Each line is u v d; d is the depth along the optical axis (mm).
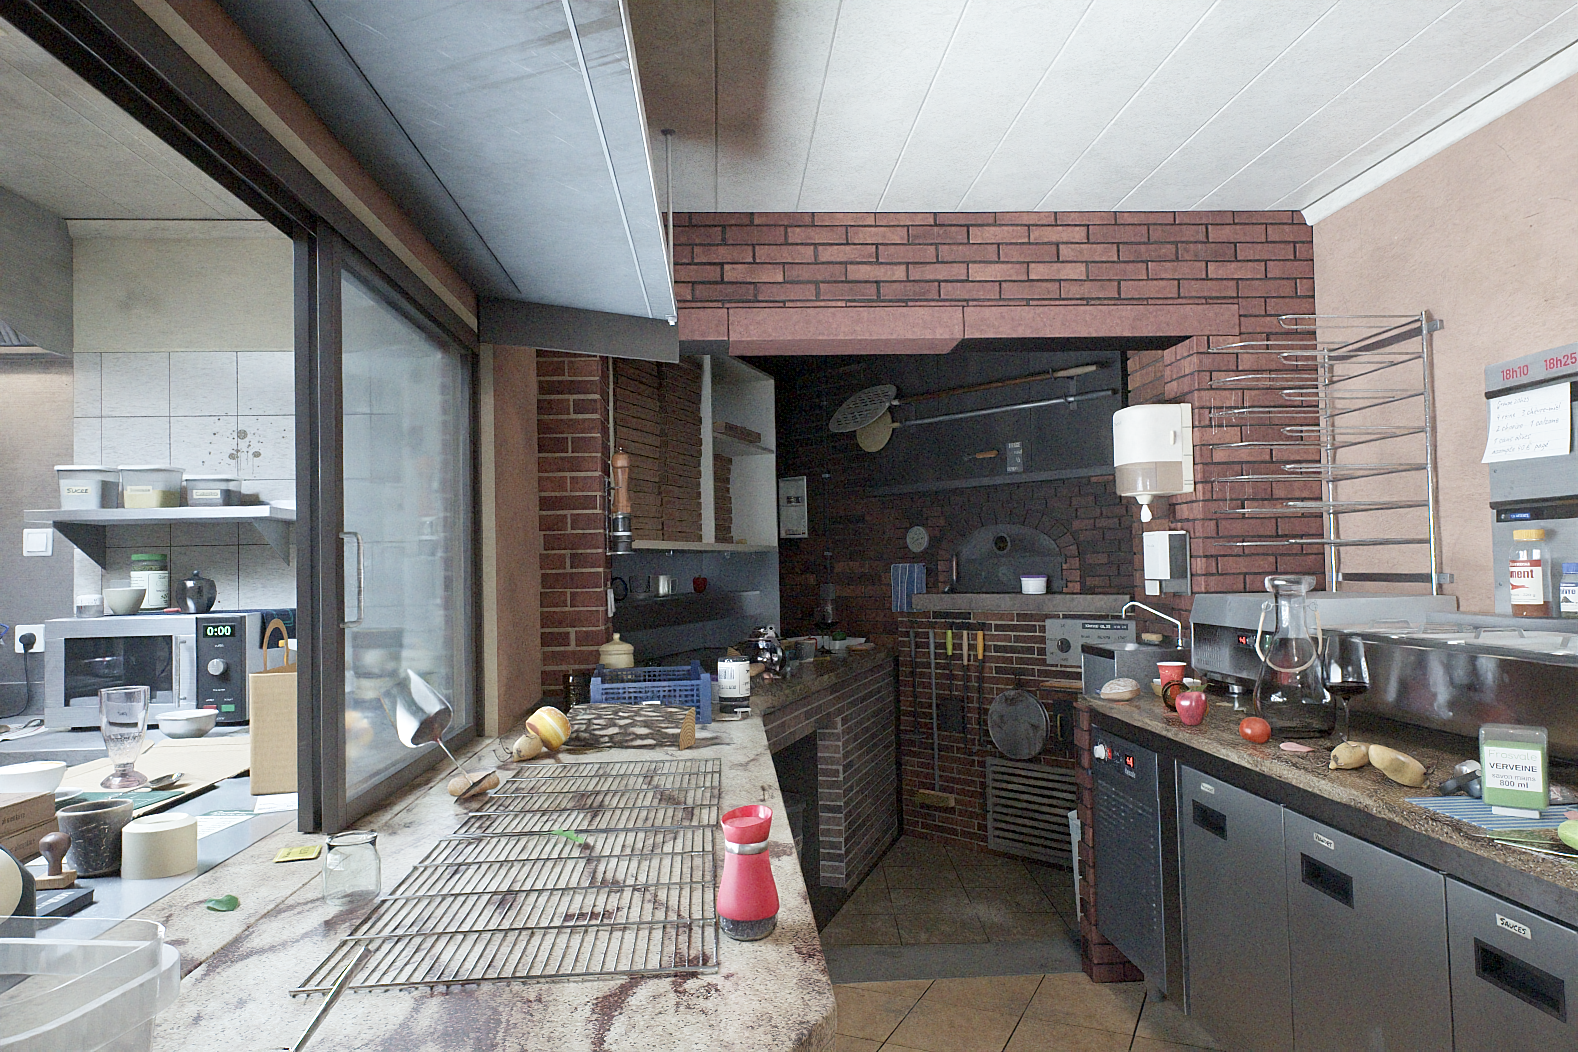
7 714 3111
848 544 5186
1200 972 2464
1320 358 3292
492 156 1581
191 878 1372
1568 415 2332
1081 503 4244
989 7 2063
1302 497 3301
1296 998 2053
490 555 2526
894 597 4882
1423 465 2763
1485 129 2583
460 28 1210
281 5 1156
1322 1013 1965
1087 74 2357
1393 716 2289
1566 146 2343
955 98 2461
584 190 1729
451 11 1173
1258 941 2193
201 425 3190
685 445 4040
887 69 2310
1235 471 3285
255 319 3213
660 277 2252
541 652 3132
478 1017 920
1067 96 2466
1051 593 4242
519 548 2829
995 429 4273
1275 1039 2135
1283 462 3301
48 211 3073
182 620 2755
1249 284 3308
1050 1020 2917
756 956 1047
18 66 2225
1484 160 2587
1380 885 1782
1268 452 3290
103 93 1141
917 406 4573
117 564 3161
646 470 3682
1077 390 3999
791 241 3219
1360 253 3082
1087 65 2315
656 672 2986
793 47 2203
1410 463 2761
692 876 1323
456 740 2284
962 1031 2858
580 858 1397
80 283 3184
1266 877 2154
